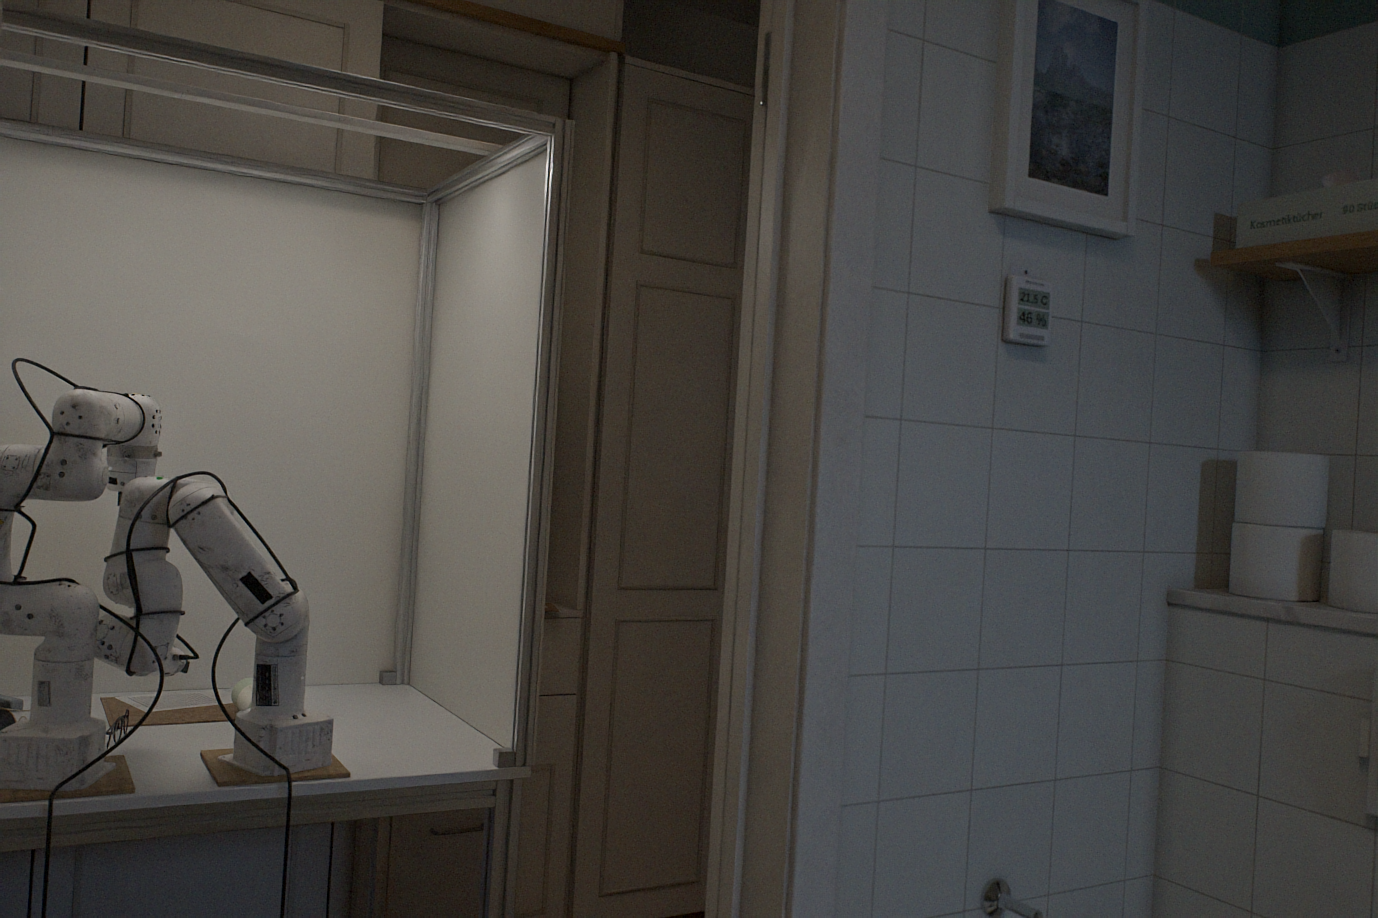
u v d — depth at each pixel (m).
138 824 1.736
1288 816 1.506
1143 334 1.631
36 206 2.290
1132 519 1.628
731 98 3.186
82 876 2.422
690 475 3.147
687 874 3.171
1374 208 1.489
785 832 1.343
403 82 2.946
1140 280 1.625
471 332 2.408
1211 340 1.707
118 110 2.423
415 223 2.649
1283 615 1.521
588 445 2.987
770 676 1.384
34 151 2.286
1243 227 1.651
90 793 1.697
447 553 2.459
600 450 3.015
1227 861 1.574
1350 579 1.499
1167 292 1.654
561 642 2.962
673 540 3.125
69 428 1.730
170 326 2.409
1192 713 1.630
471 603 2.315
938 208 1.433
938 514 1.445
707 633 3.186
